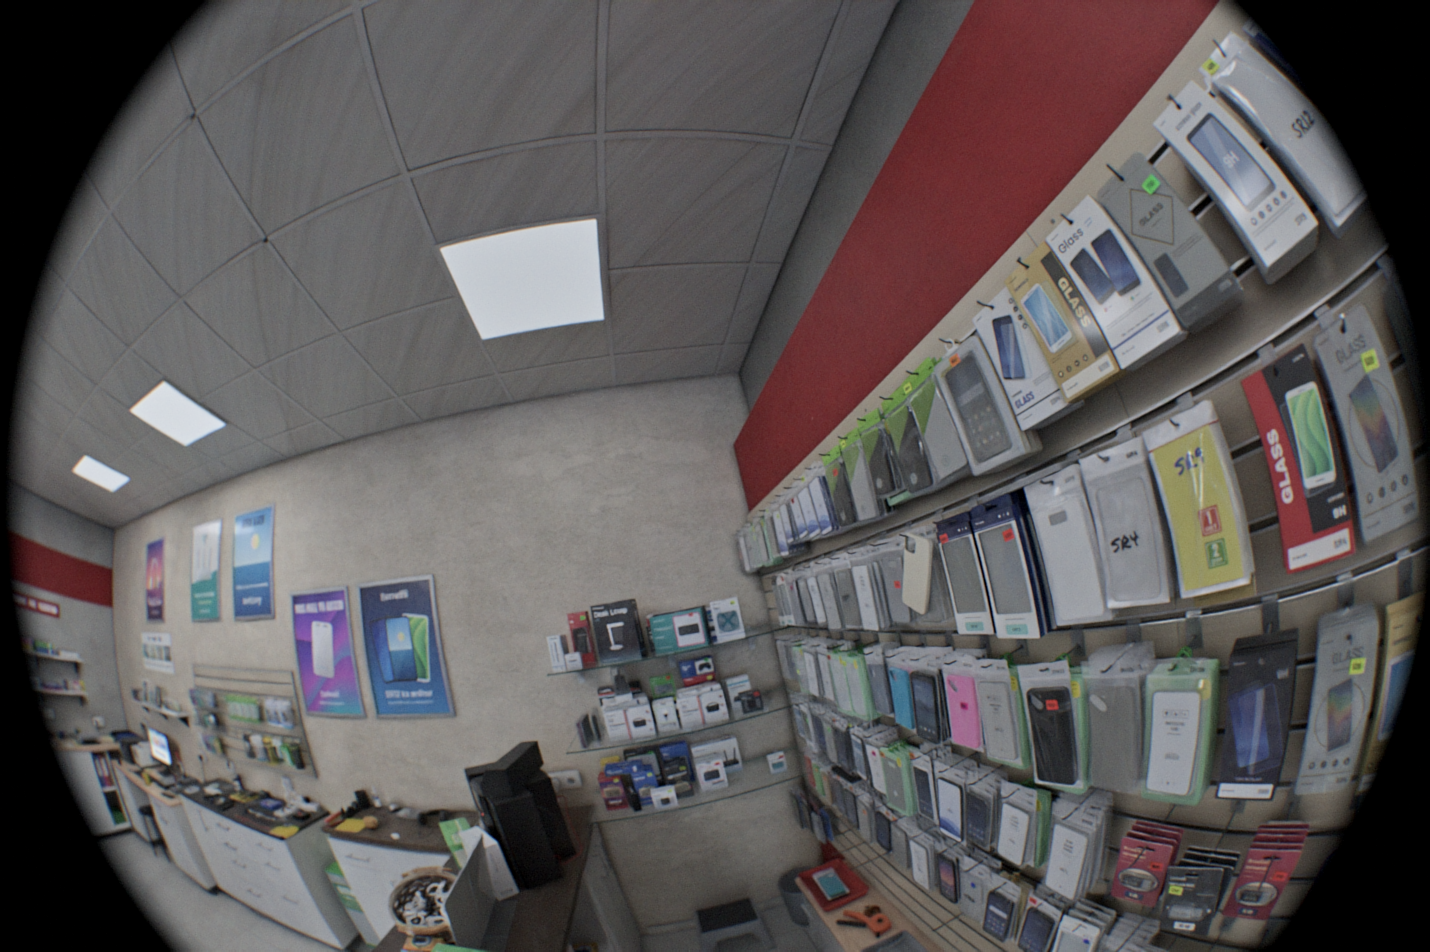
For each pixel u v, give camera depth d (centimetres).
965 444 59.4
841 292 101.1
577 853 117.0
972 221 54.1
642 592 201.0
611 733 153.1
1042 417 43.5
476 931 57.0
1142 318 25.1
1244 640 16.4
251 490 163.5
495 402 210.4
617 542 205.7
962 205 54.7
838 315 105.4
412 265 106.6
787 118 90.8
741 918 133.8
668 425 227.8
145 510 114.2
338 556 171.8
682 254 144.3
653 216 122.9
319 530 172.2
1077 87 22.4
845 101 84.5
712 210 125.4
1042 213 38.9
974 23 29.2
